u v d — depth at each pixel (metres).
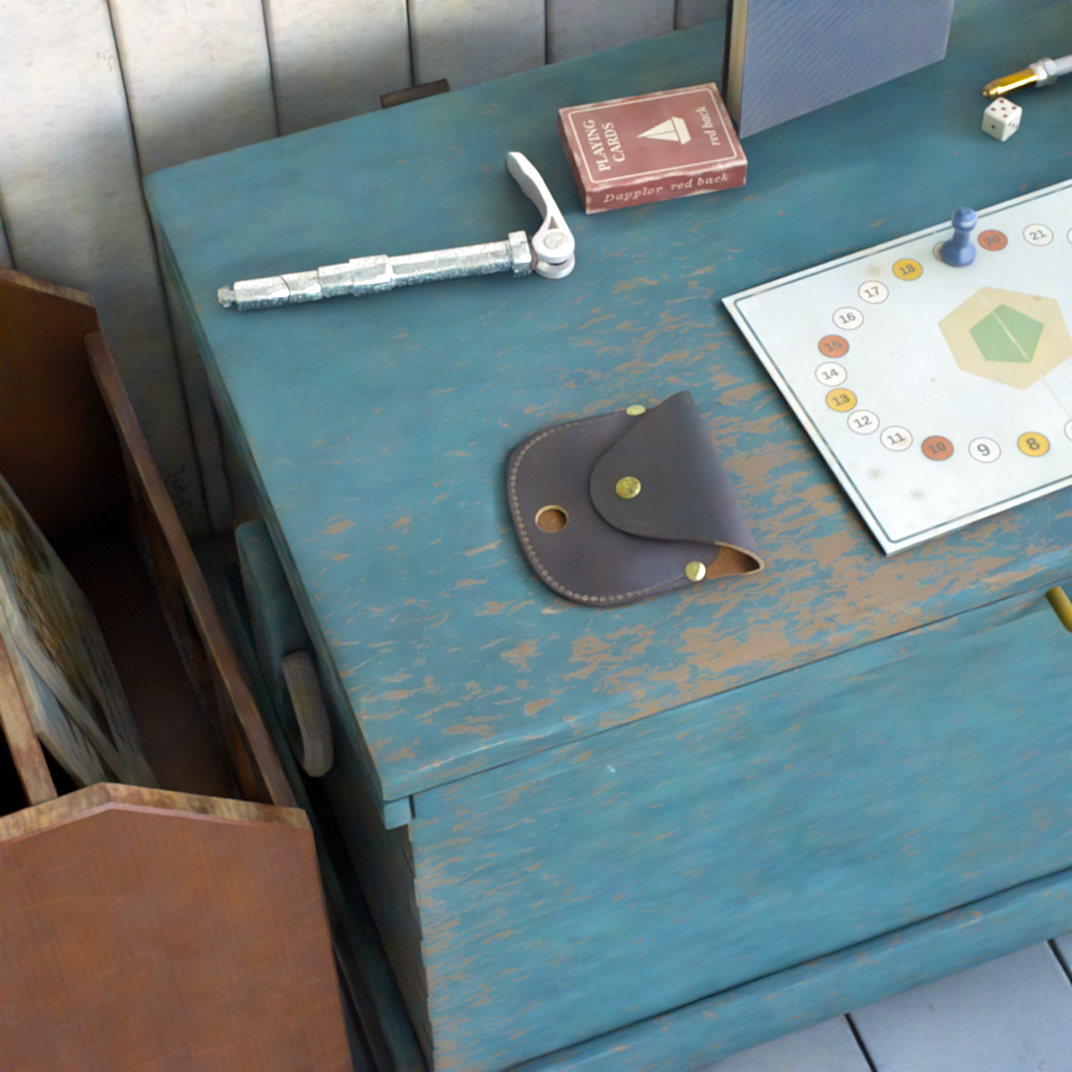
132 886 1.239
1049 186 1.357
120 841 1.203
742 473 1.238
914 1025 1.559
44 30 1.387
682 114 1.366
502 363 1.284
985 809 1.432
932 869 1.470
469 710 1.154
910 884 1.475
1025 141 1.378
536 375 1.278
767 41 1.330
